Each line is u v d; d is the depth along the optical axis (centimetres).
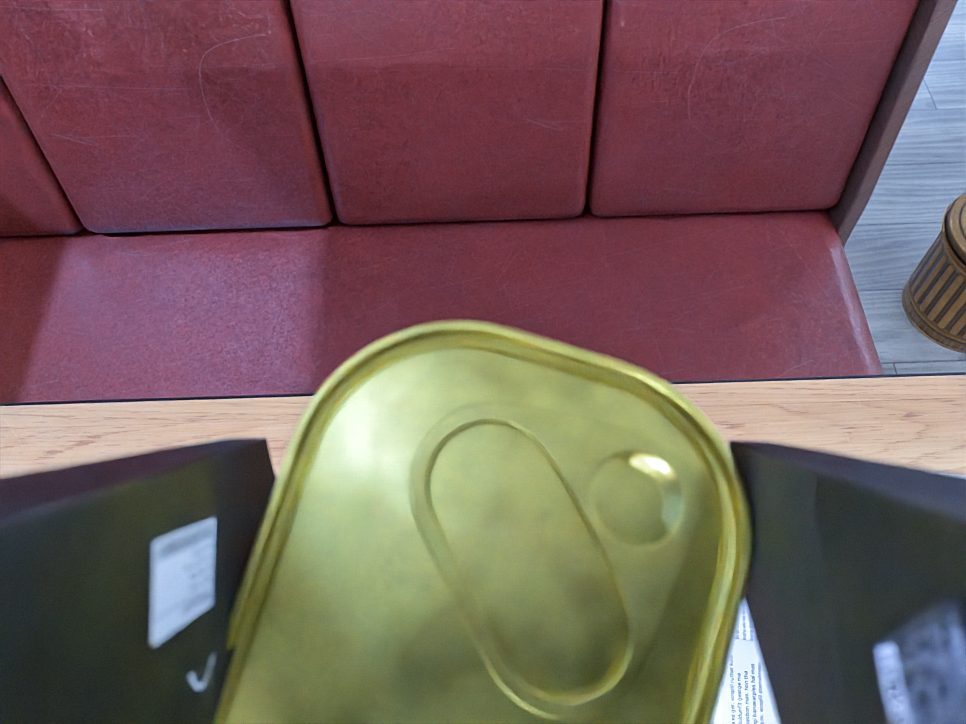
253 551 9.7
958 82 172.8
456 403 10.4
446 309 88.9
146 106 80.1
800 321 87.2
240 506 10.0
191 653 8.4
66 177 86.6
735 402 48.8
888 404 48.5
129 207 90.0
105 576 6.5
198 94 79.2
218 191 88.5
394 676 9.8
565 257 92.3
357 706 9.8
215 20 73.4
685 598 10.1
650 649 9.8
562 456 10.1
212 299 90.2
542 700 9.7
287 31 75.2
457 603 9.8
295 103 80.5
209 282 91.4
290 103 80.3
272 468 11.4
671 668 9.9
